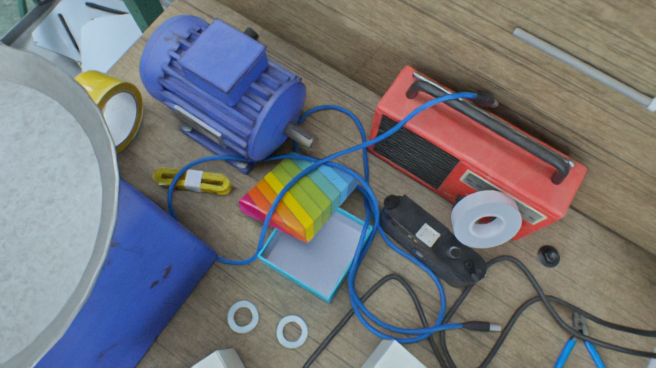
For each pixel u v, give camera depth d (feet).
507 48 1.419
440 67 1.696
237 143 1.735
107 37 4.151
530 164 1.570
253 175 2.011
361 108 2.119
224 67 1.582
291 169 1.885
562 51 1.286
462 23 1.446
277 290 1.846
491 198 1.555
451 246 1.672
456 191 1.833
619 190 1.656
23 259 1.022
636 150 1.442
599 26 1.164
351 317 1.811
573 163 1.537
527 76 1.467
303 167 1.883
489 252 1.896
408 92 1.625
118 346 1.513
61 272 1.012
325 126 2.089
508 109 1.660
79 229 1.045
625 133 1.412
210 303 1.830
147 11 2.929
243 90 1.645
